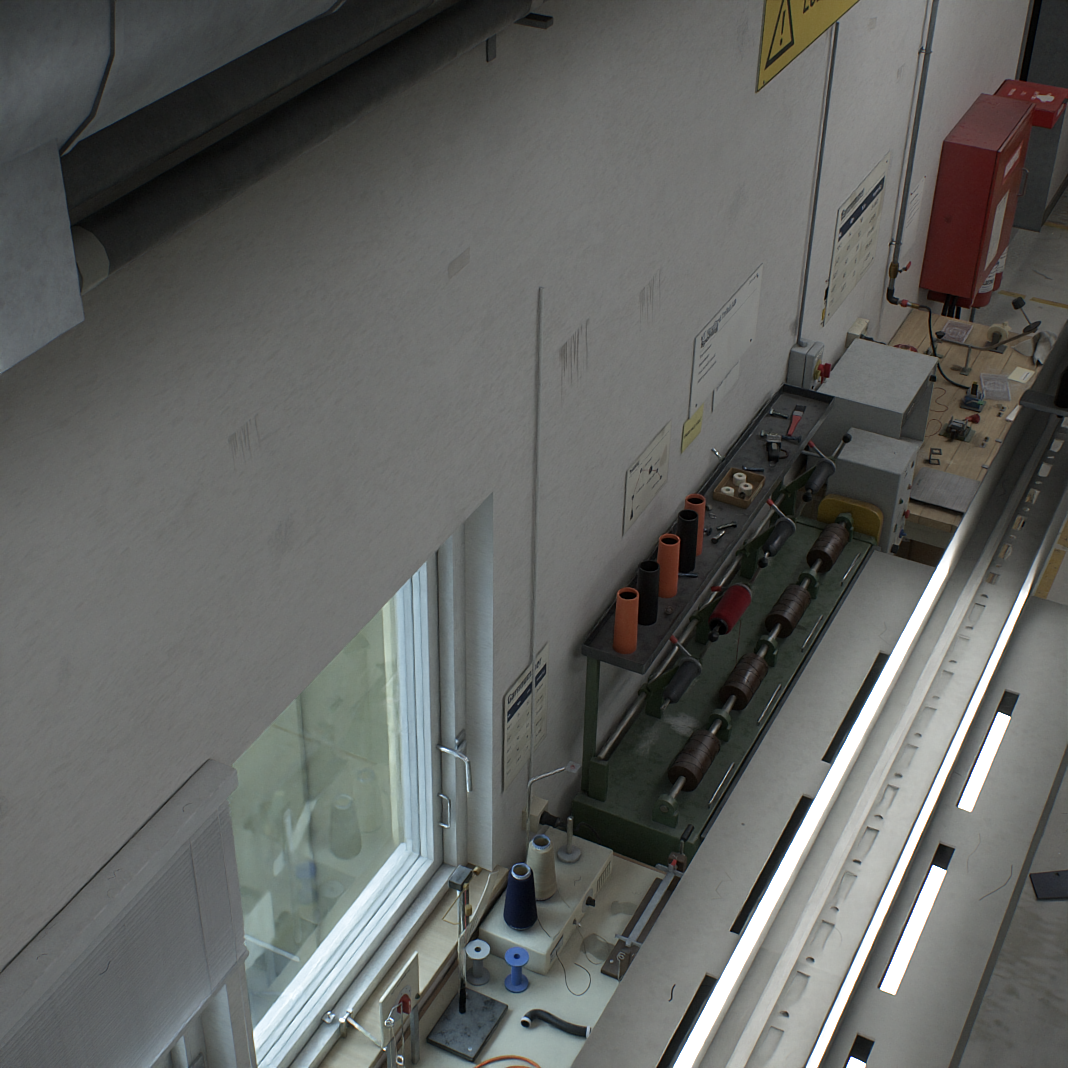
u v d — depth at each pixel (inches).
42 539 90.14
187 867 110.98
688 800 182.95
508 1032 160.25
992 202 270.74
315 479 115.18
